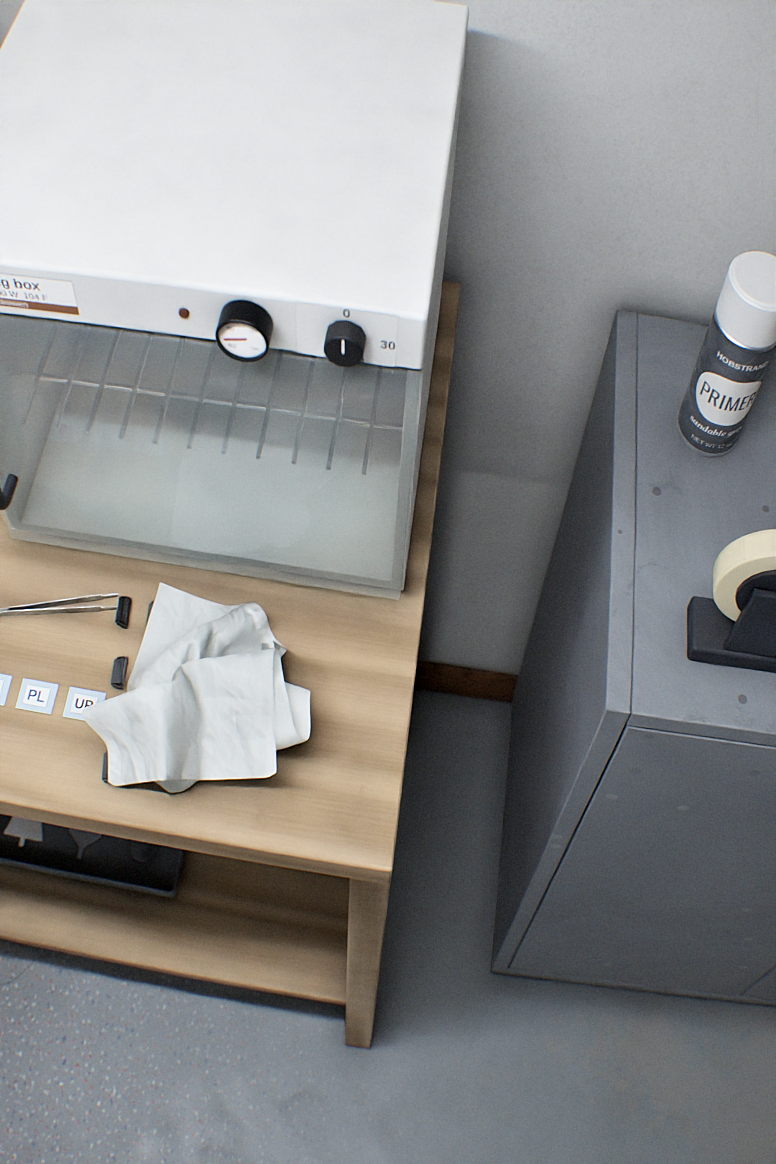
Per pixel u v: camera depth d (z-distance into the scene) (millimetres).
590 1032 1754
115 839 1608
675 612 1068
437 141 835
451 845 1887
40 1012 1716
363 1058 1718
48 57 863
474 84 1053
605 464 1198
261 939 1558
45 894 1566
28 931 1540
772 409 1189
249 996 1752
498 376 1372
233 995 1751
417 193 808
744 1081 1726
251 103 845
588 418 1384
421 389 829
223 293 759
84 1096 1662
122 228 778
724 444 1139
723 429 1119
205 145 821
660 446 1157
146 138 822
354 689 1014
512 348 1331
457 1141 1668
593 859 1316
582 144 1091
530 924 1549
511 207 1166
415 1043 1734
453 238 1210
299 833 950
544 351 1328
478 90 1058
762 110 1027
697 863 1289
